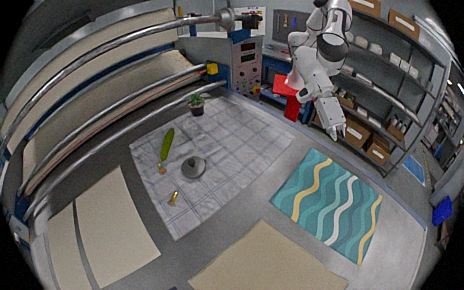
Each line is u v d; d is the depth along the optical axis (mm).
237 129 660
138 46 683
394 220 268
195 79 1009
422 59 446
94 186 442
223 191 457
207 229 371
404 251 147
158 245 325
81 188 424
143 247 312
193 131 663
